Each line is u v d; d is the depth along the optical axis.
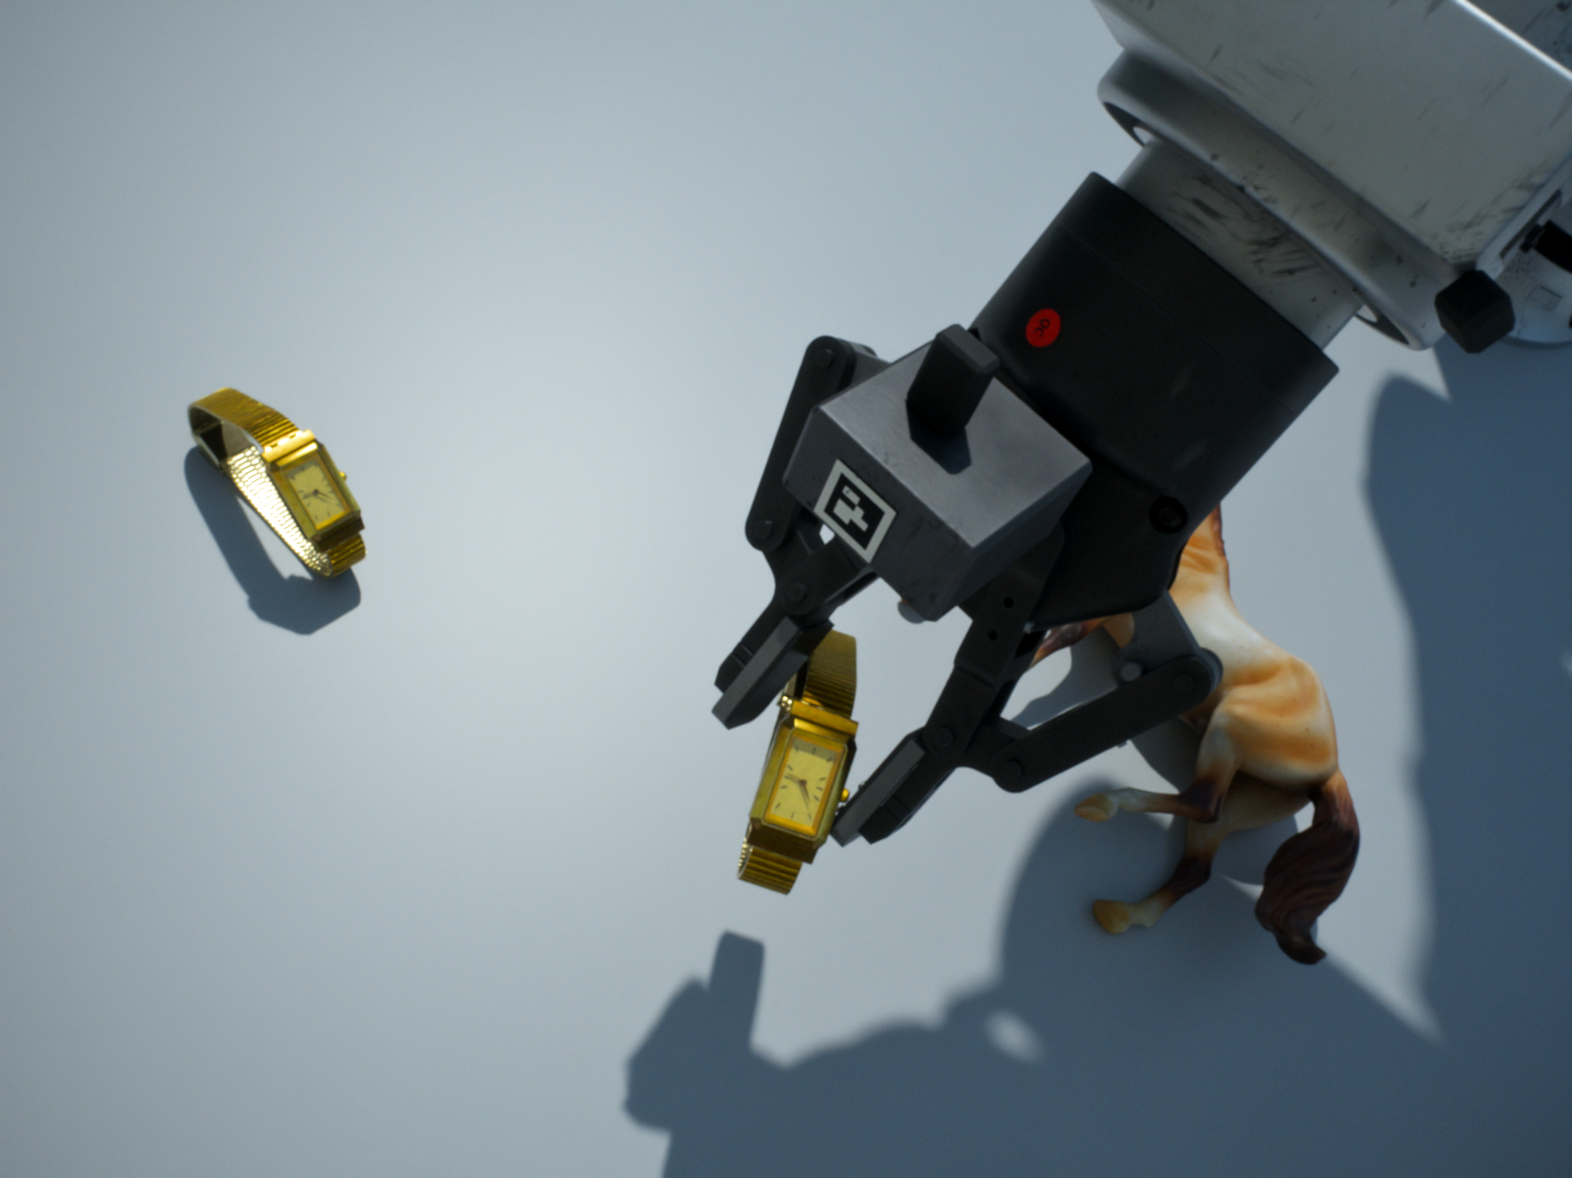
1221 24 0.253
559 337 0.585
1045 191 0.735
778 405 0.598
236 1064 0.399
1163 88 0.280
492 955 0.436
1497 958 0.541
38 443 0.491
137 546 0.480
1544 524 0.696
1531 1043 0.524
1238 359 0.289
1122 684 0.329
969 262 0.685
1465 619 0.642
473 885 0.446
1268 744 0.511
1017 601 0.325
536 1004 0.431
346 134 0.617
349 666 0.477
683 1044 0.437
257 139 0.600
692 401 0.586
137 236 0.554
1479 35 0.236
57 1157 0.375
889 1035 0.457
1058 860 0.511
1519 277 0.753
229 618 0.474
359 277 0.573
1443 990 0.526
